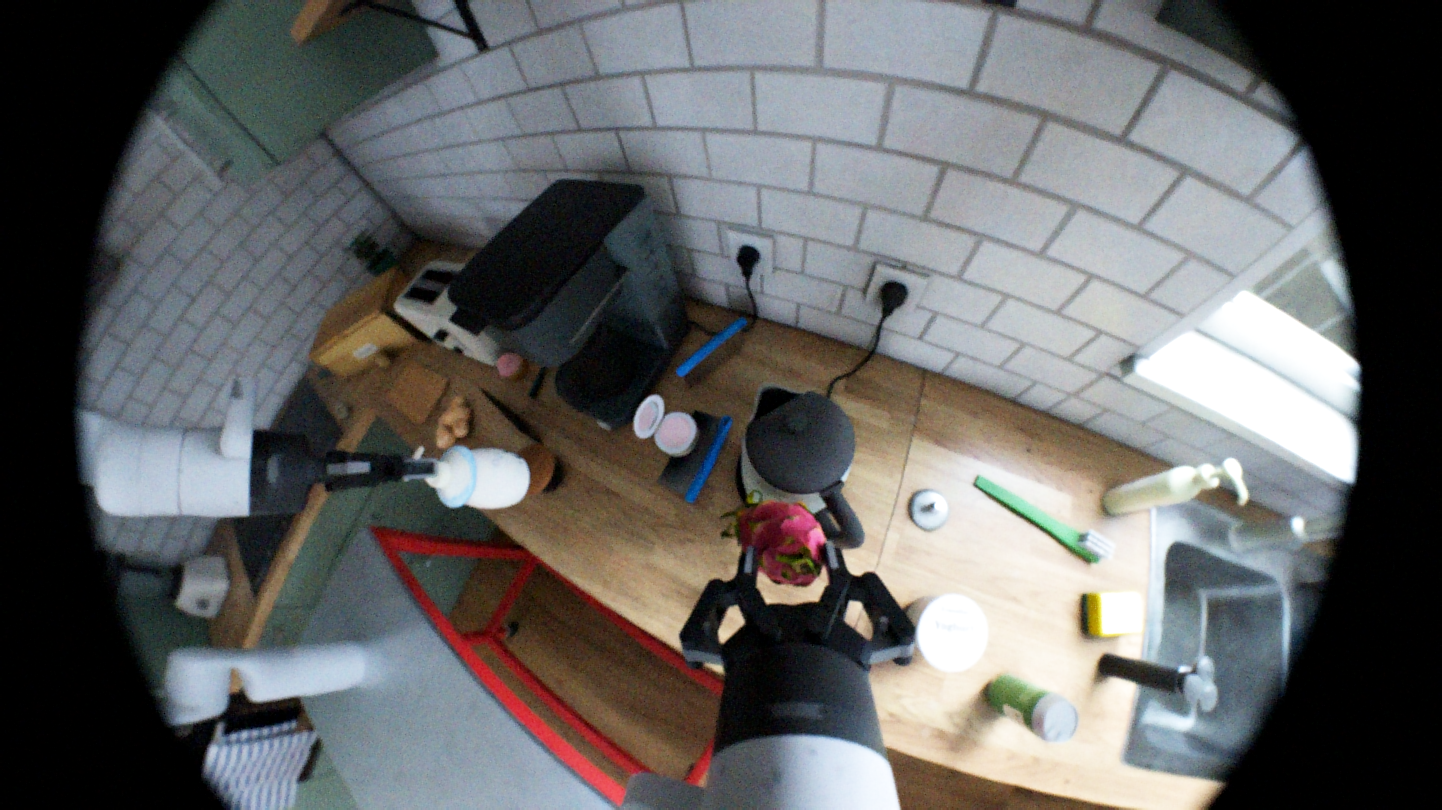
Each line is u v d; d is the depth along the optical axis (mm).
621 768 962
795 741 90
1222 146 126
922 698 362
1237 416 255
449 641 477
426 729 389
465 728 391
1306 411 218
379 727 387
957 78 221
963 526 460
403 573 554
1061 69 170
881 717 361
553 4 282
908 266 428
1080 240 271
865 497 507
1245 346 278
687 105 360
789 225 463
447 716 400
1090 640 339
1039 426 506
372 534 583
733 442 582
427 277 689
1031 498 456
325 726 380
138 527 420
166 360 482
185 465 119
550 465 541
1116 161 195
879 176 341
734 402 616
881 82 256
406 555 986
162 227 393
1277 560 269
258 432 176
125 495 82
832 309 574
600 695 1103
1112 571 374
